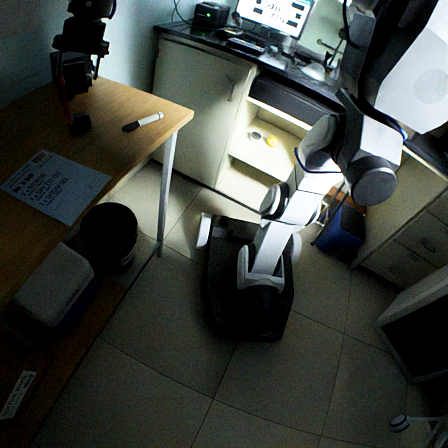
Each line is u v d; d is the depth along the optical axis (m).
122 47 0.908
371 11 0.344
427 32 0.266
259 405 1.019
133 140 0.575
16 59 0.507
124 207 1.129
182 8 1.094
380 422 1.043
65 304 0.736
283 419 0.995
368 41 0.390
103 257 1.025
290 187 0.860
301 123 1.127
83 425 0.774
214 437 0.889
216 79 1.110
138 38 0.961
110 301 0.975
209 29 1.129
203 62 1.069
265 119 1.724
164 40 1.045
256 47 1.010
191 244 1.454
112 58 0.896
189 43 1.038
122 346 1.032
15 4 0.388
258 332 0.974
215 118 1.266
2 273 0.317
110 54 0.871
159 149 1.566
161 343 1.091
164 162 0.839
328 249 1.655
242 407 0.998
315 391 1.109
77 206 0.429
